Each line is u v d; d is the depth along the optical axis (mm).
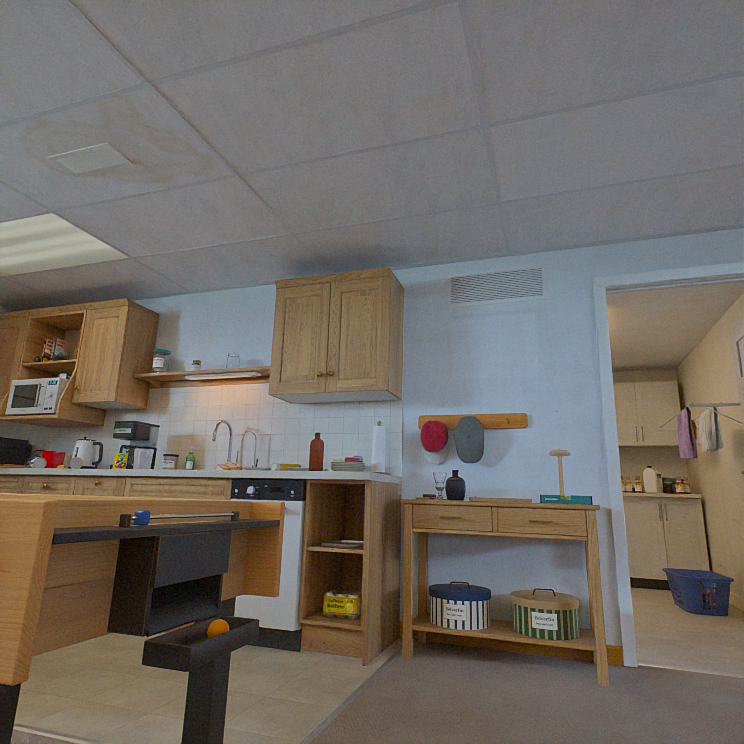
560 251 3255
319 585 2888
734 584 4386
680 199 2696
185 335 4071
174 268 3697
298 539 2747
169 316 4169
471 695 2166
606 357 3008
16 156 2510
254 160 2478
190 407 3884
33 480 3457
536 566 2885
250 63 1926
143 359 4004
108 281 3962
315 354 3282
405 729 1828
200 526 810
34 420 3918
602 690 2278
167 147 2406
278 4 1694
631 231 3020
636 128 2199
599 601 2415
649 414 5689
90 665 2407
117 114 2207
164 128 2282
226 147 2392
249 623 805
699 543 5045
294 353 3326
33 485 3449
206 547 821
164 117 2215
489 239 3155
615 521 2799
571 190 2639
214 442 3744
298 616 2691
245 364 3825
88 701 1998
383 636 2764
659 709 2089
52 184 2728
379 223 3008
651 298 3978
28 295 4300
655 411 5677
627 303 4089
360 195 2737
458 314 3377
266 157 2454
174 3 1703
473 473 3112
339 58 1892
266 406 3674
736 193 2634
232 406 3766
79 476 3339
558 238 3121
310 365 3269
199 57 1908
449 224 2997
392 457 3288
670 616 3874
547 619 2494
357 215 2931
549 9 1684
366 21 1741
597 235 3075
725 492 4474
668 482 5325
